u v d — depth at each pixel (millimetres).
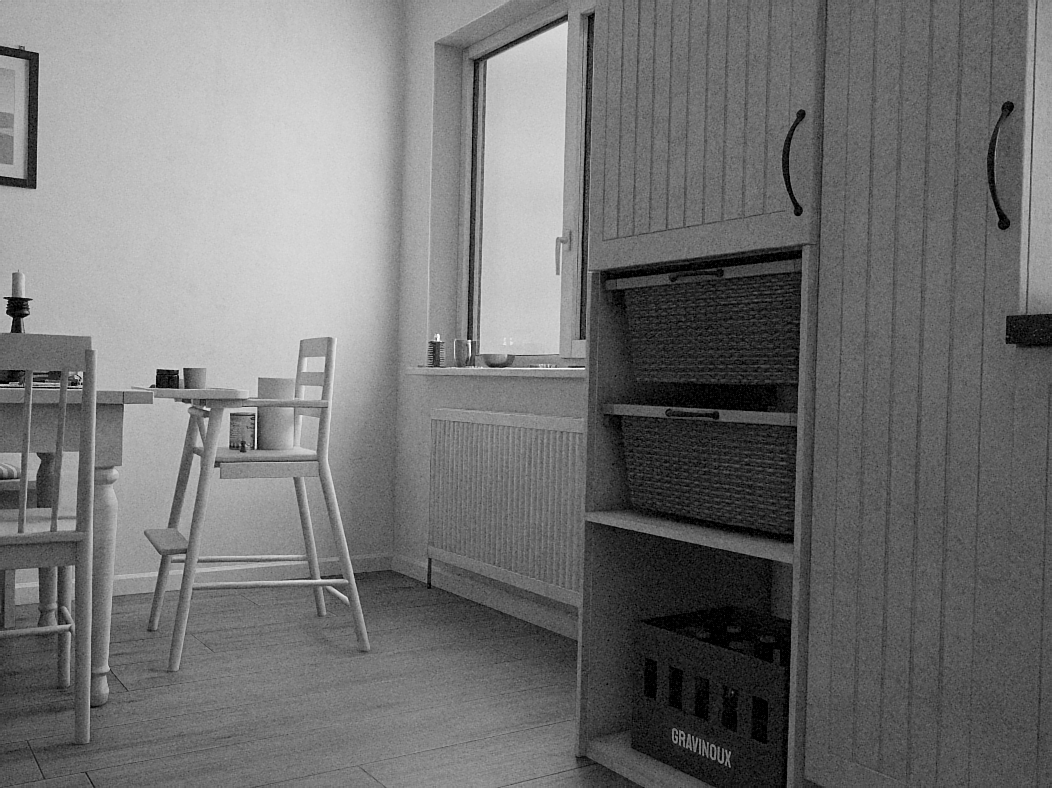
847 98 1594
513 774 2032
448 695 2530
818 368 1634
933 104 1466
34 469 3415
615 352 2153
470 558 3501
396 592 3733
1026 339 1307
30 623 3141
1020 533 1330
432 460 3736
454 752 2144
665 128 1926
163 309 3642
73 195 3462
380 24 4100
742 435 1814
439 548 3683
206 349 3734
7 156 3335
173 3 3634
